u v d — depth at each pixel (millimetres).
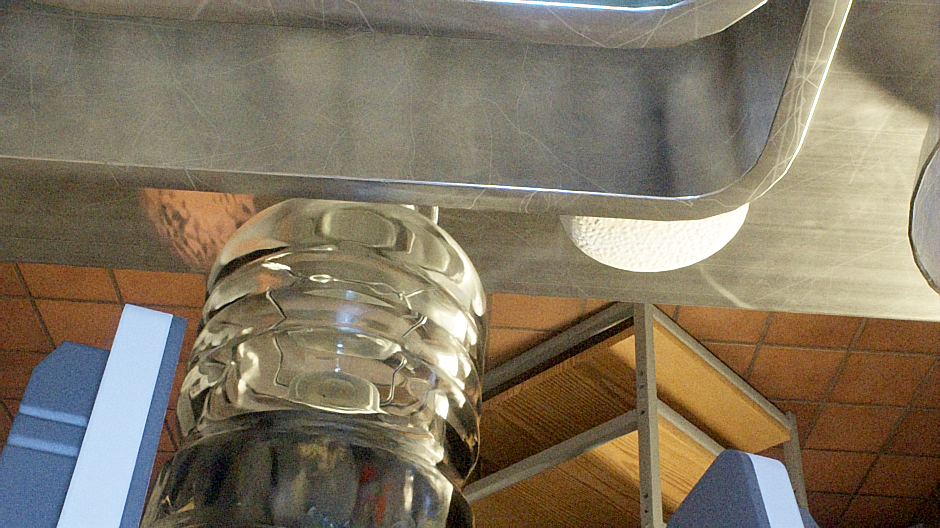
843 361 1911
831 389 1980
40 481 101
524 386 1921
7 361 2025
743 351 1901
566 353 1928
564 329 1874
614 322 1812
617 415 1966
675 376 1862
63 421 108
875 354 1891
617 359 1831
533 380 1910
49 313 1902
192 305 1866
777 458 2176
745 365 1933
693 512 145
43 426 106
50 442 105
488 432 2030
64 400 109
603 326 1822
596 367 1852
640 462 1592
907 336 1847
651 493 1547
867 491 2264
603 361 1837
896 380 1949
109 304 1874
